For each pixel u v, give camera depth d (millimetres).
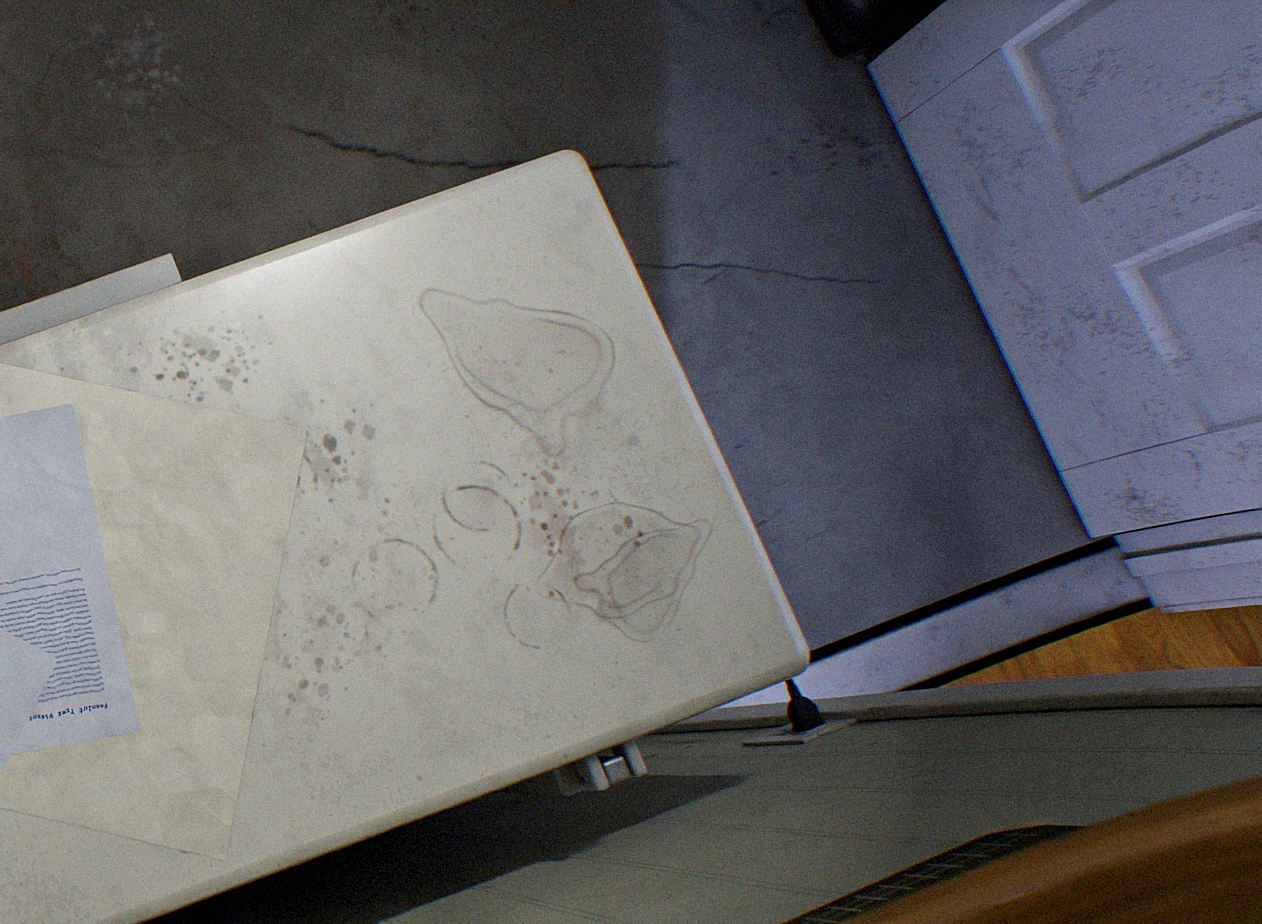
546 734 1098
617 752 1130
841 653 1955
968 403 2028
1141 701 960
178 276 1197
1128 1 1712
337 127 2110
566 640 1112
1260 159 1633
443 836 1529
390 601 1118
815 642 1962
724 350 2043
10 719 1098
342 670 1108
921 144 2059
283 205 2087
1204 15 1649
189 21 2144
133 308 1166
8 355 1158
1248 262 1675
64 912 1073
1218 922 251
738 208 2085
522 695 1104
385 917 1207
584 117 2113
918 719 1196
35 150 2104
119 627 1113
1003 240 1965
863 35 2135
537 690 1105
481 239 1176
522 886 1131
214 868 1079
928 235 2077
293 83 2124
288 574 1122
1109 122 1769
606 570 1123
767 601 1118
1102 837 258
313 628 1114
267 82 2124
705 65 2130
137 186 2093
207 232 2079
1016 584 1973
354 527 1130
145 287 1195
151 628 1113
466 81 2124
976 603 1968
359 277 1170
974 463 2011
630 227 2079
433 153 2102
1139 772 818
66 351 1158
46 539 1126
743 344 2045
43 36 2139
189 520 1130
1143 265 1787
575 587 1120
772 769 1225
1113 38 1738
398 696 1104
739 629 1113
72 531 1127
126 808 1087
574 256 1173
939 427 2021
